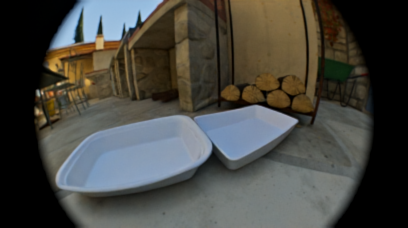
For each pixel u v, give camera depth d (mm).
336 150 162
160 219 106
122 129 269
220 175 197
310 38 371
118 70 1317
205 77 605
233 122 400
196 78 540
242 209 122
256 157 218
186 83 528
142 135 293
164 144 294
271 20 488
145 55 978
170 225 99
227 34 740
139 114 608
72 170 92
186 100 570
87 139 185
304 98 303
